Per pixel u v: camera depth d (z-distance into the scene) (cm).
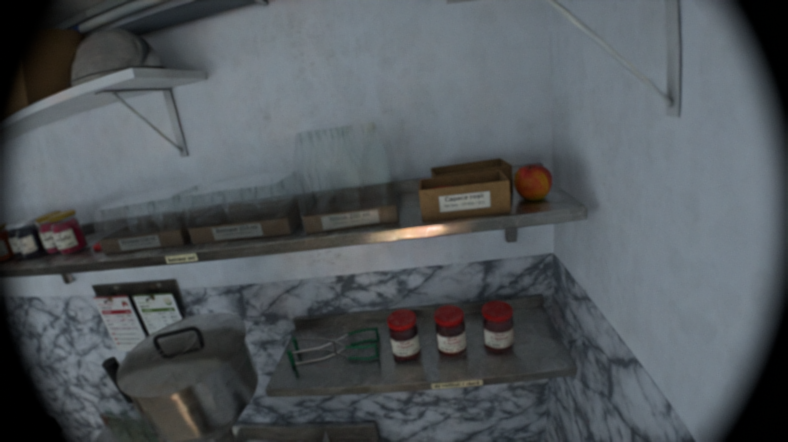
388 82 78.6
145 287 100.5
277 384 79.1
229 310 101.4
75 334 110.8
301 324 99.2
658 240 44.5
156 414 57.8
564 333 85.7
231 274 97.5
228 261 96.2
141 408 58.5
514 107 78.7
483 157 82.7
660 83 39.8
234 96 81.6
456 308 81.0
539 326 85.2
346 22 75.1
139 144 86.8
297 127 83.1
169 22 72.8
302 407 112.3
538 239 88.5
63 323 109.8
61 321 109.6
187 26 76.8
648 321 48.2
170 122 84.5
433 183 70.3
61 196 93.4
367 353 85.5
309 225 66.6
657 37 38.6
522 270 91.4
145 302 99.8
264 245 65.7
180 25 76.8
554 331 82.5
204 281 98.9
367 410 110.8
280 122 83.0
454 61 76.4
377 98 79.9
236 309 101.1
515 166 81.7
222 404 62.8
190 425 59.6
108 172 89.9
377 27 75.1
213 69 79.8
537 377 72.0
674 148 39.1
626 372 55.1
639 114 45.4
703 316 36.2
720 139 31.4
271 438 115.1
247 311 101.0
